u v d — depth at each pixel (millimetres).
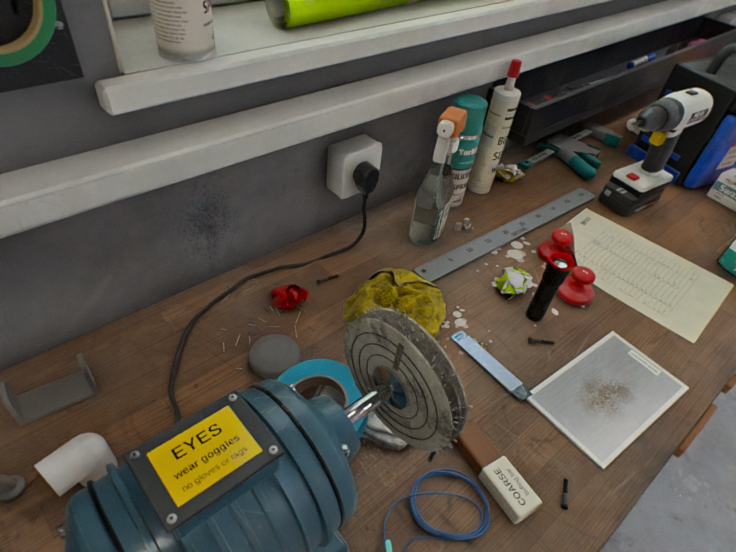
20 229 508
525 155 1187
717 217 1069
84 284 661
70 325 685
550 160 1181
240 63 589
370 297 740
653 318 829
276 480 351
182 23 541
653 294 872
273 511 348
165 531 319
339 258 867
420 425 480
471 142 894
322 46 651
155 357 688
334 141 809
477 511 577
